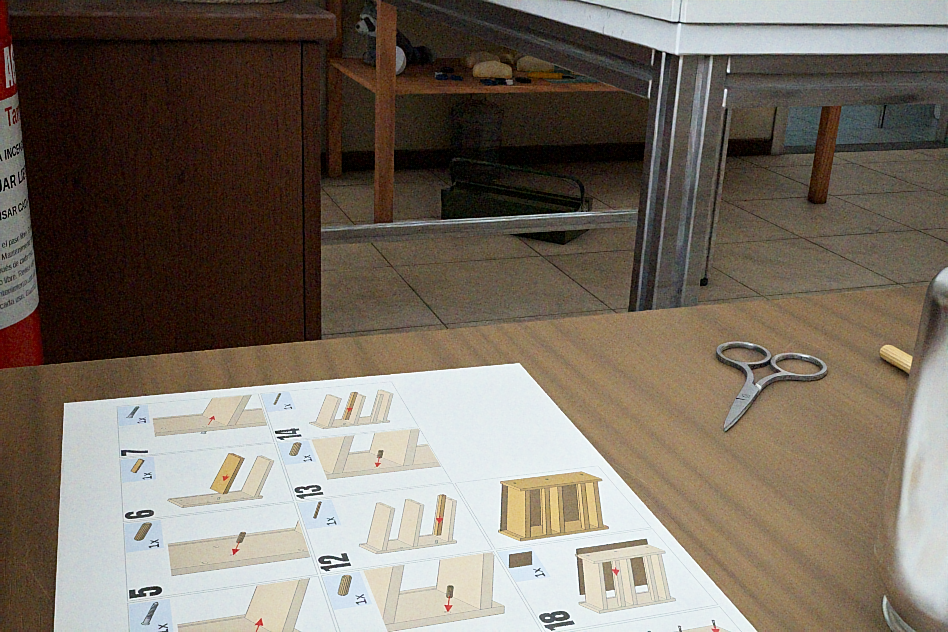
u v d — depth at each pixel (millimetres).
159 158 1079
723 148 2882
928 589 311
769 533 387
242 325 1170
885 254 3374
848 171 4440
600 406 478
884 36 750
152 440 429
